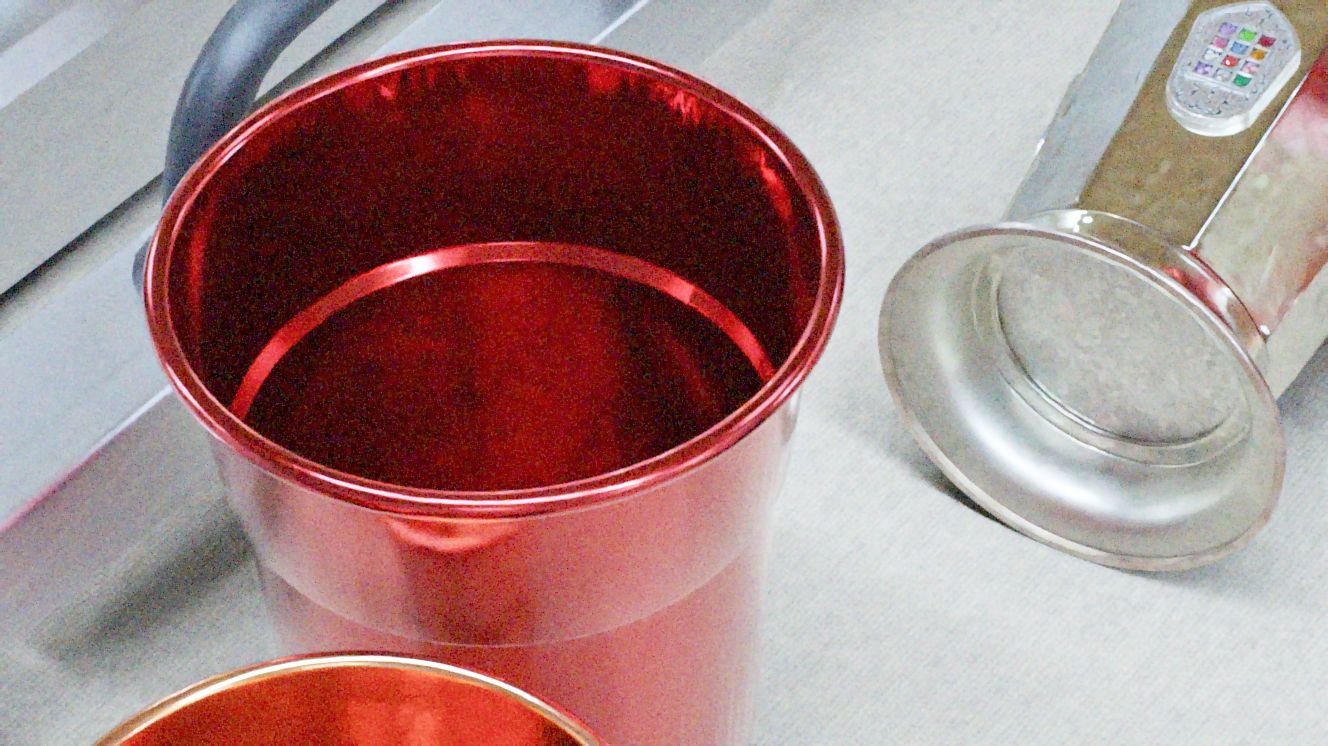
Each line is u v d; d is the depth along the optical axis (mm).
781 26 689
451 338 509
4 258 621
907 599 582
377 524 429
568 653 451
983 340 588
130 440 526
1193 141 567
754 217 476
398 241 497
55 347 537
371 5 681
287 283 487
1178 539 576
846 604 581
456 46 482
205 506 596
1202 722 561
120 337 538
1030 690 567
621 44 595
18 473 517
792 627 578
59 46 615
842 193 655
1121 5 613
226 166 467
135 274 545
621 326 505
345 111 480
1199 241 554
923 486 601
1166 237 552
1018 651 573
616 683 459
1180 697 565
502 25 592
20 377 532
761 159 469
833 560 588
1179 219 556
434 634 445
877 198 654
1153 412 580
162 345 440
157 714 427
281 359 488
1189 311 540
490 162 493
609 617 445
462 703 433
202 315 466
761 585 480
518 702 428
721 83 676
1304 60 577
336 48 687
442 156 491
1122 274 563
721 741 489
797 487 601
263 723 436
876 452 607
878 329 576
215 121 529
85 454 520
